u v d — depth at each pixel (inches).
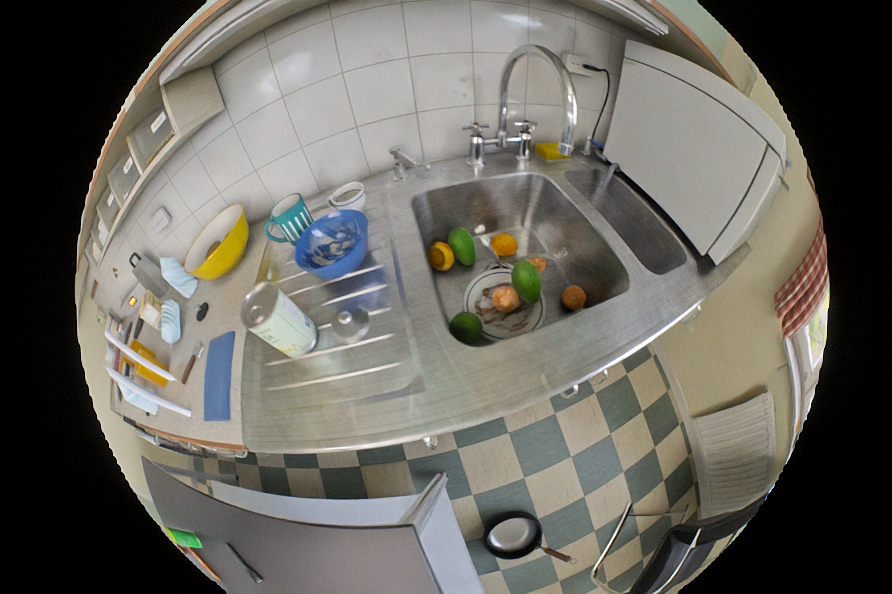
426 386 11.53
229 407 10.24
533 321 19.88
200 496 7.61
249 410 10.42
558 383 10.99
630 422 35.80
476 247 26.02
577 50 14.35
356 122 17.92
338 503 24.88
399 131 20.12
